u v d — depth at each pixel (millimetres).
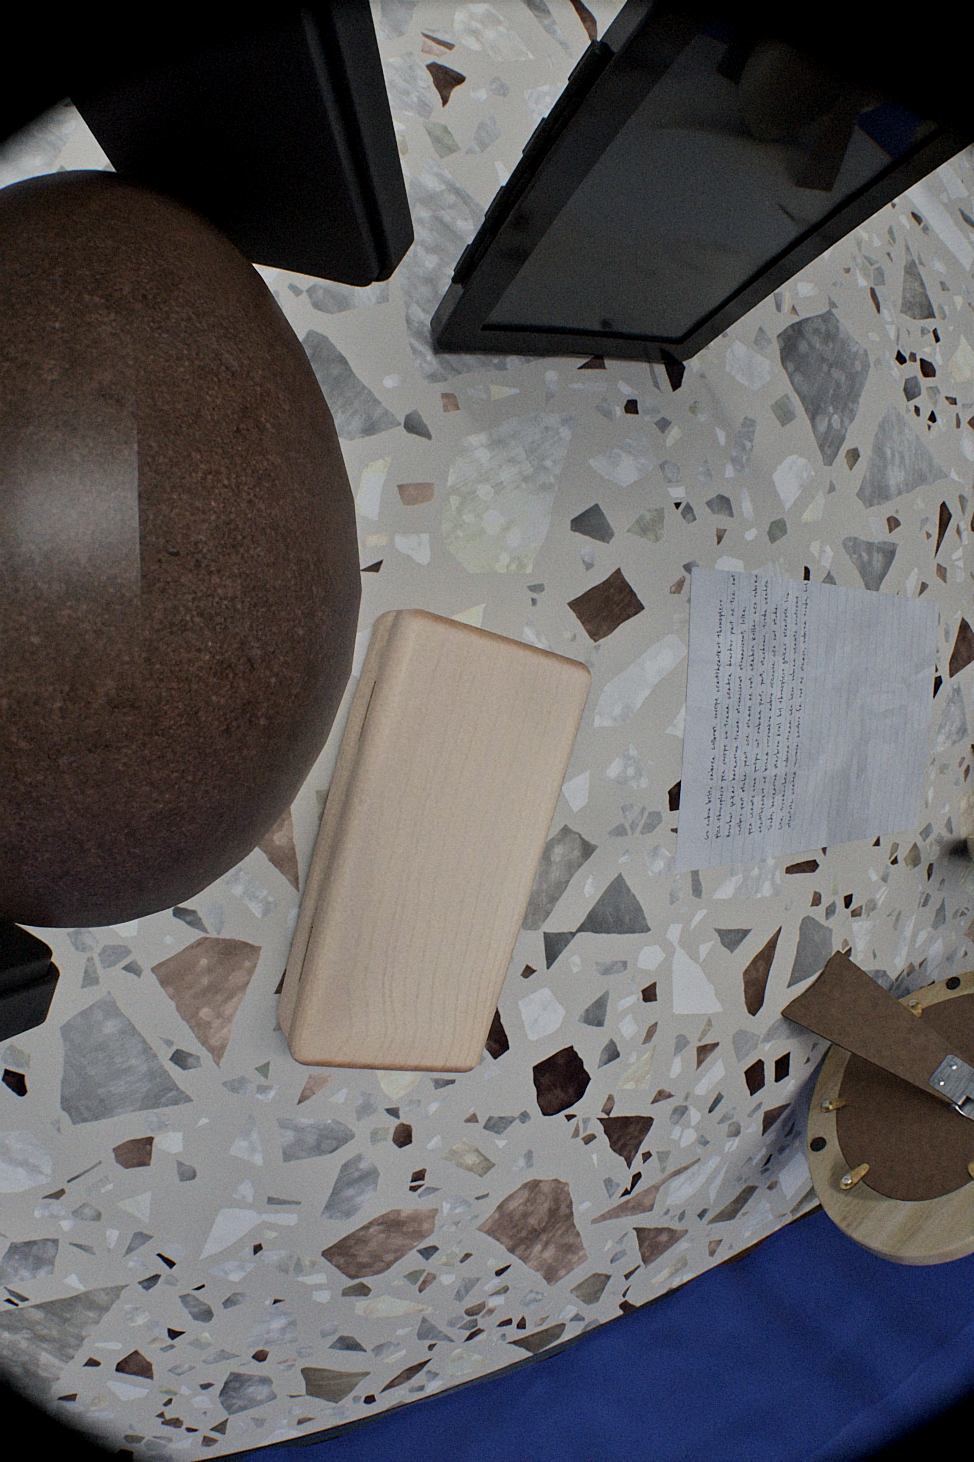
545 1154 349
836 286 334
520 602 289
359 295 239
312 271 67
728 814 356
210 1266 280
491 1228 344
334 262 64
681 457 309
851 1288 399
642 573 311
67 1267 251
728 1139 411
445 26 223
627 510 302
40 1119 239
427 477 264
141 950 249
